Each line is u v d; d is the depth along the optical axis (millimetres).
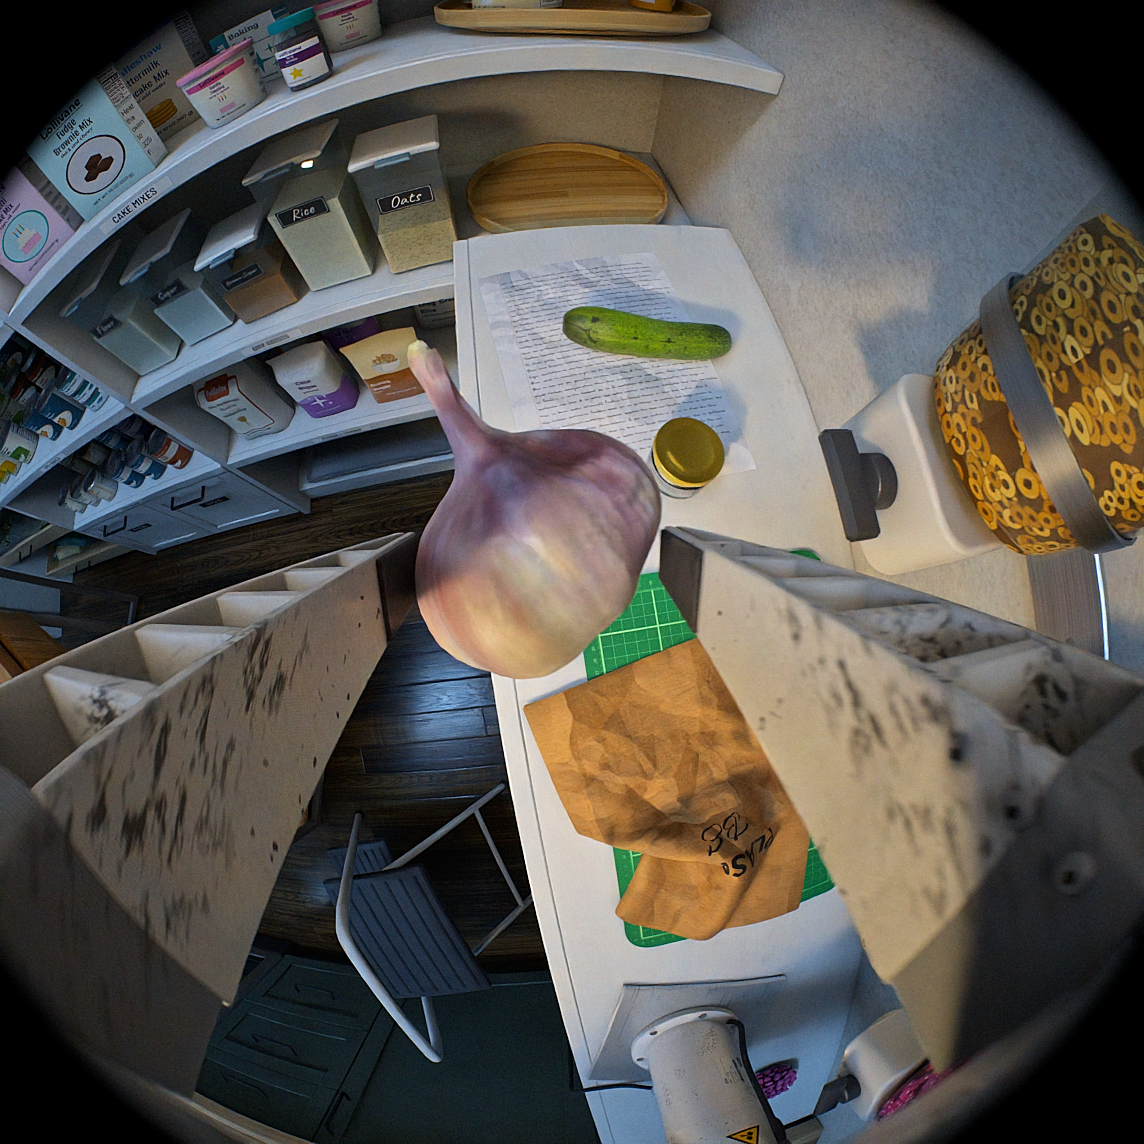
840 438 180
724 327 432
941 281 193
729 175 401
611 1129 277
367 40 214
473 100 437
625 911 326
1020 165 70
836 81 159
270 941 1011
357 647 63
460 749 1186
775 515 401
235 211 499
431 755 1181
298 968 895
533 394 414
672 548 91
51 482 700
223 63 110
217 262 362
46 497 683
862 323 300
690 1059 245
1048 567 158
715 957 335
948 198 145
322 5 126
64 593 1209
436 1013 784
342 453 1208
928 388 155
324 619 53
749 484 405
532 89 431
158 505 909
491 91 424
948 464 150
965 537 145
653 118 505
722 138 371
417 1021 741
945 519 146
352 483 1245
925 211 173
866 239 248
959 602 256
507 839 1149
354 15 163
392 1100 429
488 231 543
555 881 350
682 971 333
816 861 348
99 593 1004
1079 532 82
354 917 681
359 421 854
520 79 406
